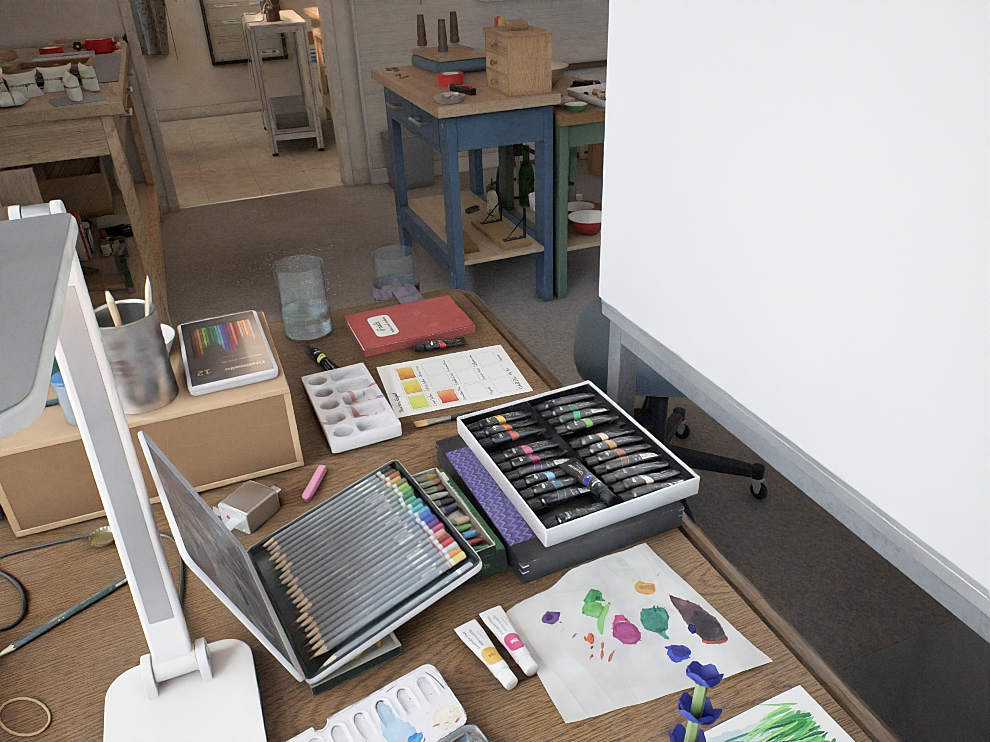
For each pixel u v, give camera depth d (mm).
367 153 4632
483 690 696
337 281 3441
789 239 808
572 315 3062
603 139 2936
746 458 2224
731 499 2072
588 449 928
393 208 4295
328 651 715
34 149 2480
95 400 595
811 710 666
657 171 1003
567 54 4781
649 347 1133
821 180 750
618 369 1259
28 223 513
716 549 853
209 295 3359
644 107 998
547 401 1021
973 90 590
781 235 818
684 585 794
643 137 1015
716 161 889
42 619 788
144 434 723
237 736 644
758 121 811
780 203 808
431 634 753
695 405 2473
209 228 4117
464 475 922
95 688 713
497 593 796
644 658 717
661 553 837
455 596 795
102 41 3445
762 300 869
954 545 701
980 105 587
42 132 2467
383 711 658
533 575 806
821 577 1820
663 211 1011
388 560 771
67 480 884
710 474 2167
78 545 882
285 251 3784
